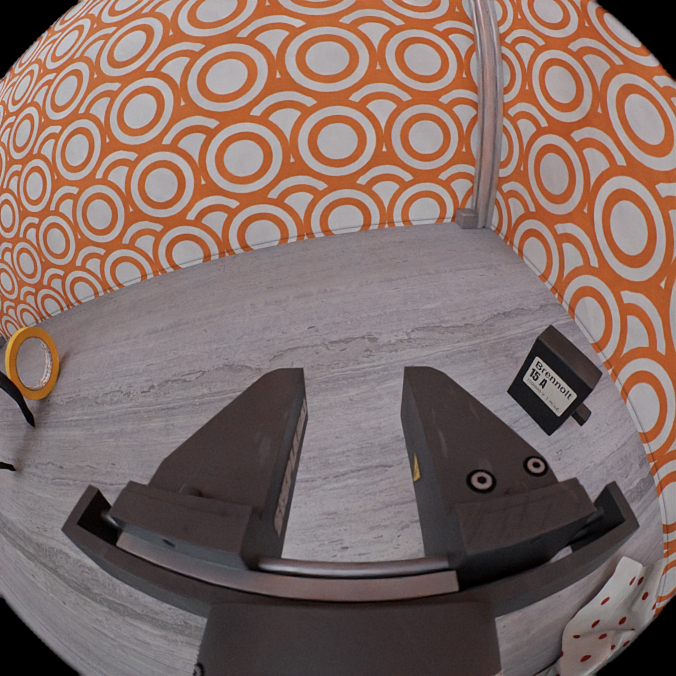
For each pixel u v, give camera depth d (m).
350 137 0.342
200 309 0.365
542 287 0.333
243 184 0.370
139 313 0.380
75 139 0.224
